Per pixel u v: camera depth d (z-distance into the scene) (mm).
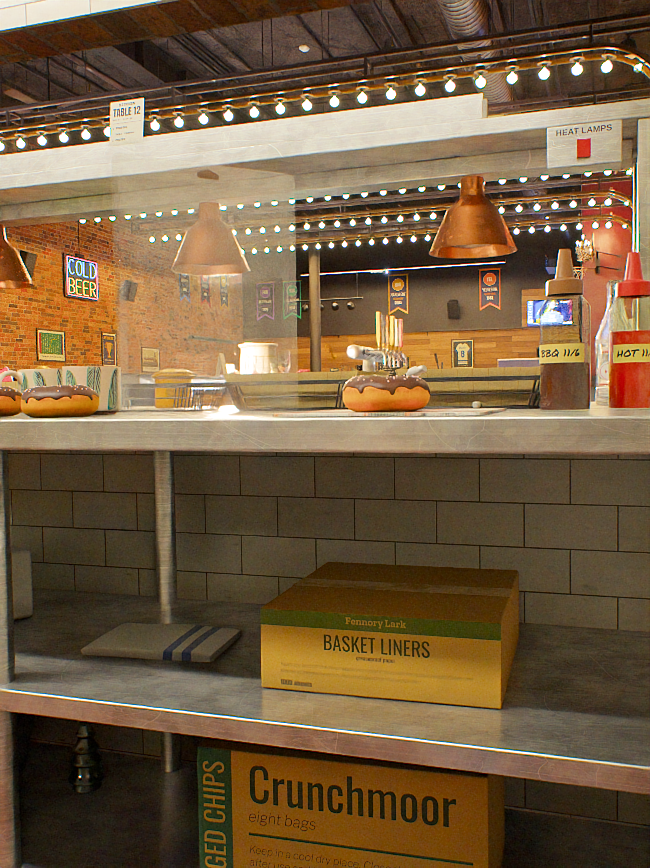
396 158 1590
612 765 890
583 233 16975
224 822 1159
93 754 1548
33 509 1799
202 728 1047
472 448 891
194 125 14345
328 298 22812
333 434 940
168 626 1387
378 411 966
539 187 13093
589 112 1397
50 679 1182
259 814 1144
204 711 1053
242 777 1148
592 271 16958
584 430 853
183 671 1207
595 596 1436
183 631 1355
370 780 1099
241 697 1100
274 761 1134
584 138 1397
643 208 1382
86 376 1209
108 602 1620
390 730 985
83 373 1208
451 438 897
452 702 1059
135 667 1228
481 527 1492
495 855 1169
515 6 10090
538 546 1462
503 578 1283
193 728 1051
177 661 1253
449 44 7647
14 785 1180
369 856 1104
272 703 1077
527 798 1491
